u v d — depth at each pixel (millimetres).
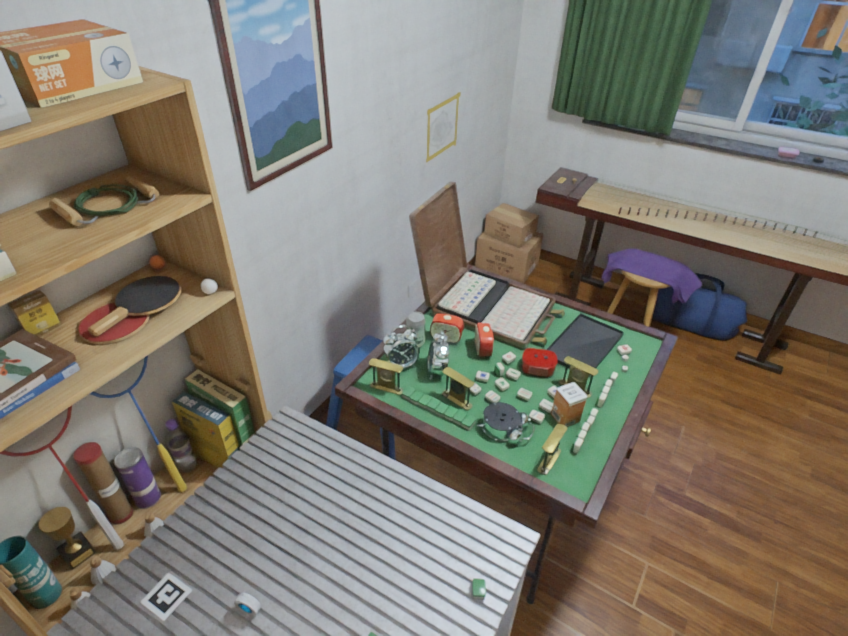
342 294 2564
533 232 3613
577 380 1869
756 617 2093
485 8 2761
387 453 2109
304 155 2024
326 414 2795
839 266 2648
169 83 1178
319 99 1991
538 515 2386
